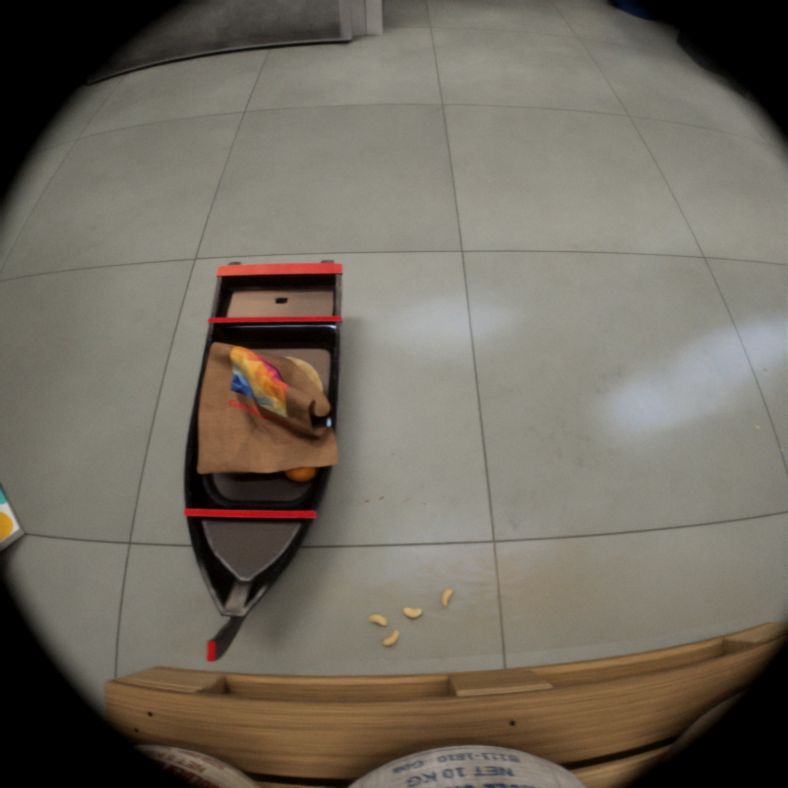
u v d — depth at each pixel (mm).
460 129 1055
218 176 965
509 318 790
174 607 563
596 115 1115
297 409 536
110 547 595
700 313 807
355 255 852
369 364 742
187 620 556
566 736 396
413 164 984
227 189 943
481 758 335
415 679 518
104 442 669
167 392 712
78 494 628
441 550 608
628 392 726
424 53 1254
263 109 1097
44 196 960
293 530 541
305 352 692
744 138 1133
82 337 760
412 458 668
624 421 702
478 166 986
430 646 552
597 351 762
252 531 539
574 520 629
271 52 1265
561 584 588
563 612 571
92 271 835
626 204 943
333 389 616
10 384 713
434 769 322
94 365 733
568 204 934
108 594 564
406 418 698
